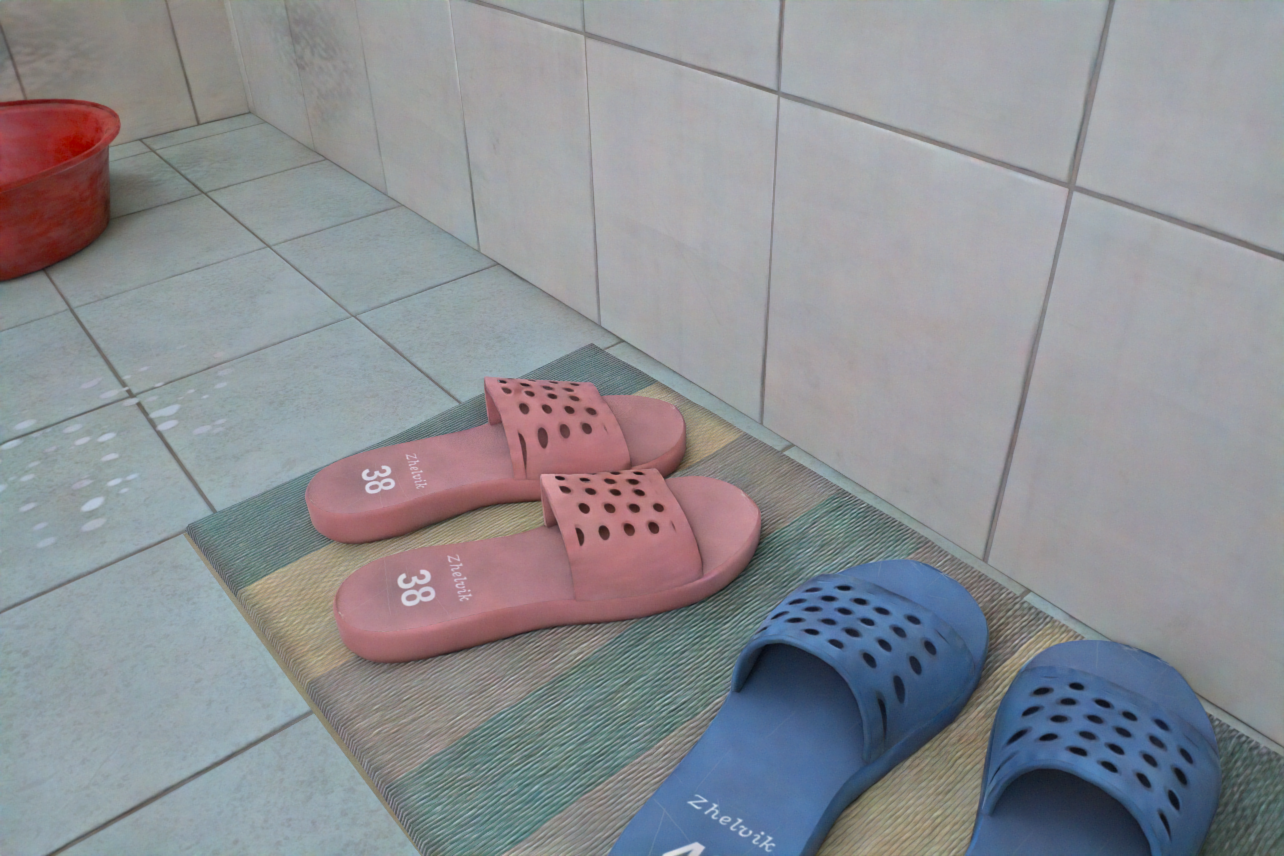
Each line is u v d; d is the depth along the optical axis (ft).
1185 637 1.767
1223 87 1.366
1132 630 1.854
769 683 1.736
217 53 4.464
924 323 1.967
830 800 1.530
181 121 4.496
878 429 2.186
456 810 1.623
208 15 4.367
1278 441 1.500
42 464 2.447
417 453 2.287
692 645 1.904
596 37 2.430
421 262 3.320
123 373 2.791
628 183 2.552
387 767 1.695
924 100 1.764
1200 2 1.345
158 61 4.321
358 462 2.257
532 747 1.720
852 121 1.911
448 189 3.356
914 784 1.642
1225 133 1.388
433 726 1.764
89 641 1.962
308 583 2.063
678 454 2.318
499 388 2.178
